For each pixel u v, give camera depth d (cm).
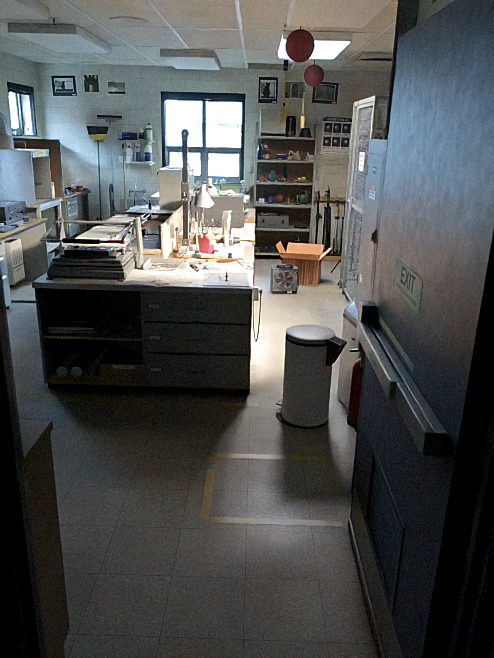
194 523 269.2
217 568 241.8
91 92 803.5
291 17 402.0
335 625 215.2
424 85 169.4
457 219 138.8
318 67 669.8
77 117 814.9
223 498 288.3
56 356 414.5
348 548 255.6
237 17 446.1
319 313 593.4
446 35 150.8
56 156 724.8
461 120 138.0
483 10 126.4
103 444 334.7
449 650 146.9
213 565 243.4
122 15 452.8
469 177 131.8
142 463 316.7
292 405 357.3
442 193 150.4
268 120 778.2
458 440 134.1
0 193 662.1
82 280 376.9
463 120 136.7
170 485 297.7
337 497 291.6
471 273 128.9
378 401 217.5
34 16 423.8
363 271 260.1
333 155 826.3
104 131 817.5
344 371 385.8
